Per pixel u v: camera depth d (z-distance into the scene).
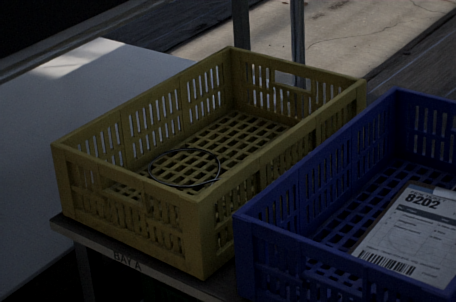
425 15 3.731
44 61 1.714
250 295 1.417
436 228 1.552
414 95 1.707
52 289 2.199
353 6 3.893
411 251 1.496
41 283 2.224
